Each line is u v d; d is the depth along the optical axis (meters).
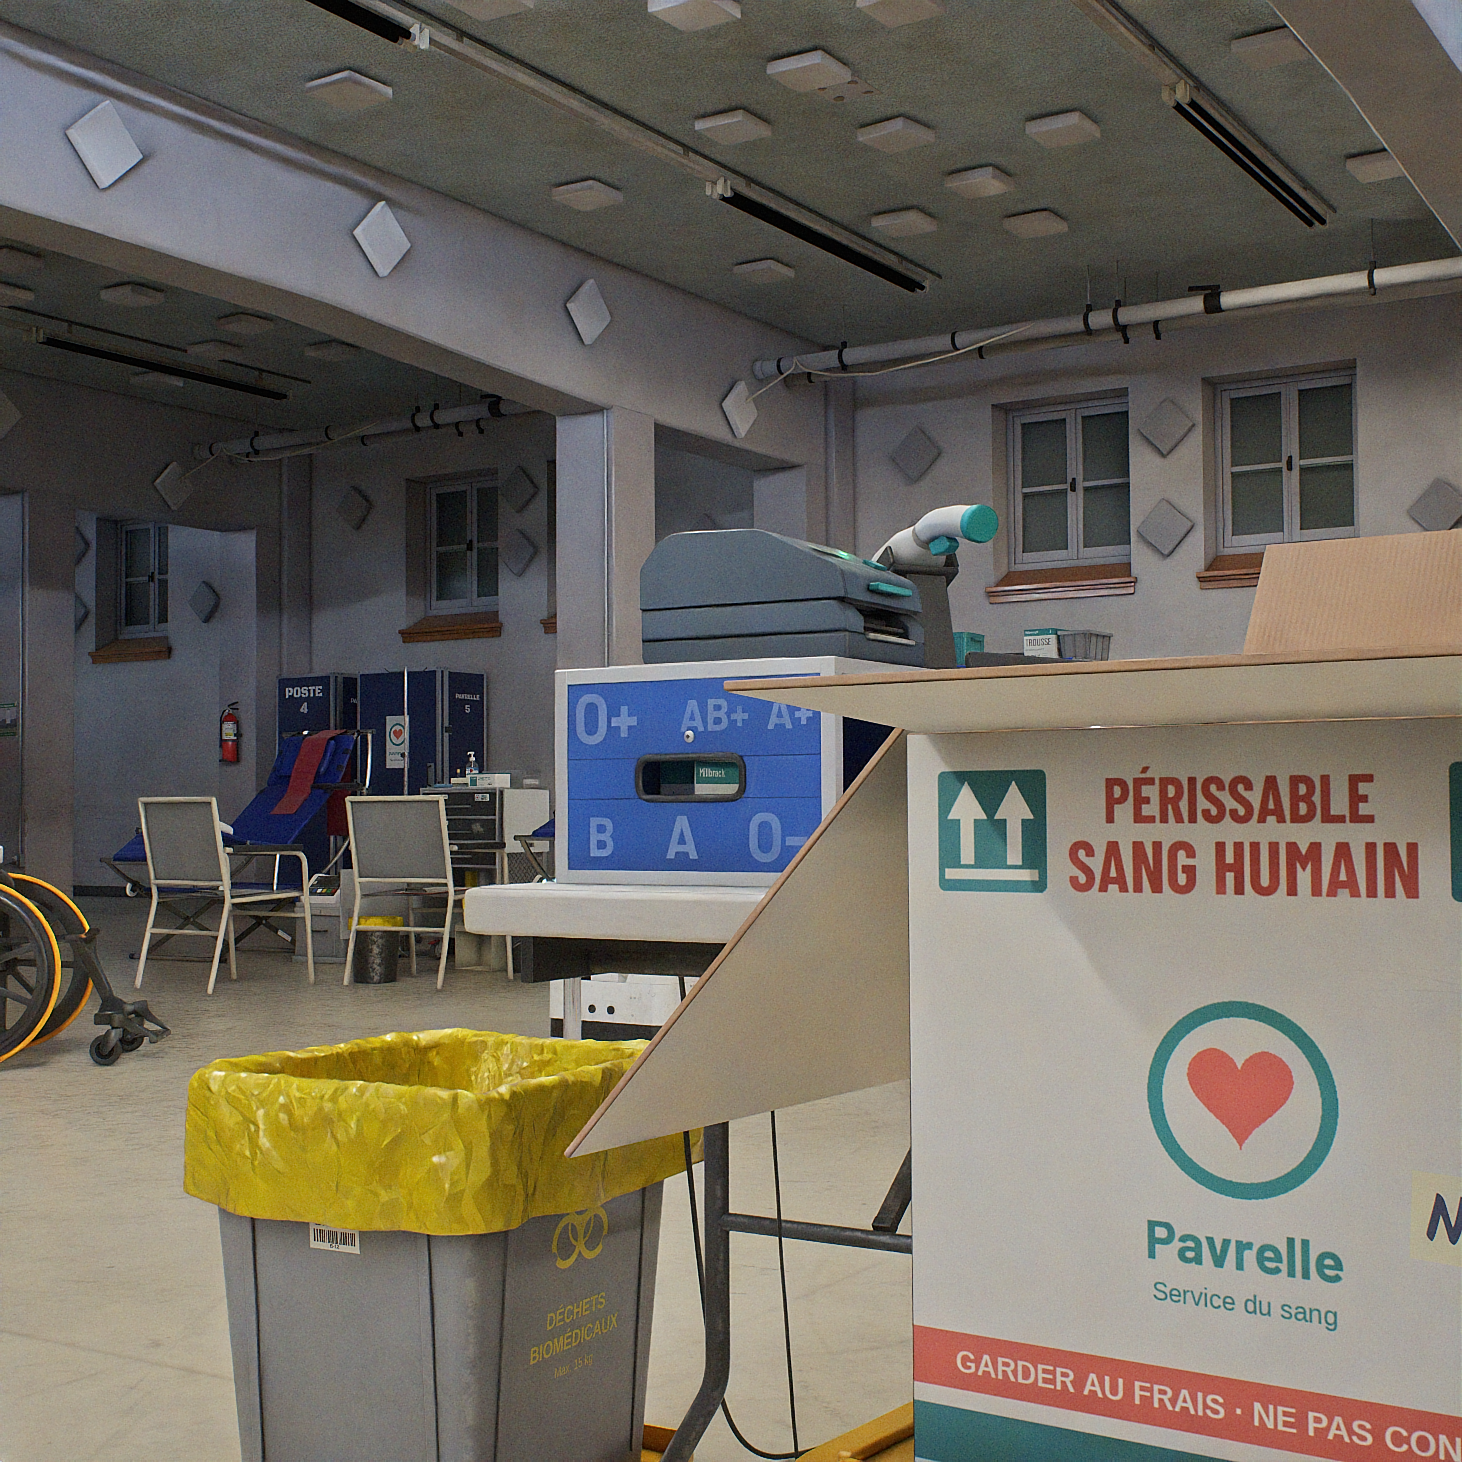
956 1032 0.896
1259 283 12.577
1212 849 0.828
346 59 8.710
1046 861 0.872
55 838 15.001
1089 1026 0.858
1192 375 13.041
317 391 15.621
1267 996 0.812
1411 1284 0.775
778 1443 2.496
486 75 8.912
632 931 1.778
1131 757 0.850
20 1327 3.084
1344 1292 0.791
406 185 10.386
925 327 13.672
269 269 9.519
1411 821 0.780
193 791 18.035
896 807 0.980
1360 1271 0.787
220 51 8.608
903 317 13.387
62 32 8.385
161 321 13.350
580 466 12.064
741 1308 3.169
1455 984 0.769
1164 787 0.841
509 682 16.080
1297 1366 0.801
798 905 0.988
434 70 8.847
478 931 1.877
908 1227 3.768
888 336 13.926
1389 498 12.330
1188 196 10.763
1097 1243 0.853
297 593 17.164
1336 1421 0.791
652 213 11.001
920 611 2.070
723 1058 1.073
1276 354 12.742
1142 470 13.210
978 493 13.857
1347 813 0.795
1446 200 8.267
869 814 0.964
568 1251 2.211
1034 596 13.586
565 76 8.931
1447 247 11.790
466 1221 2.035
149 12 8.182
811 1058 1.167
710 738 1.882
